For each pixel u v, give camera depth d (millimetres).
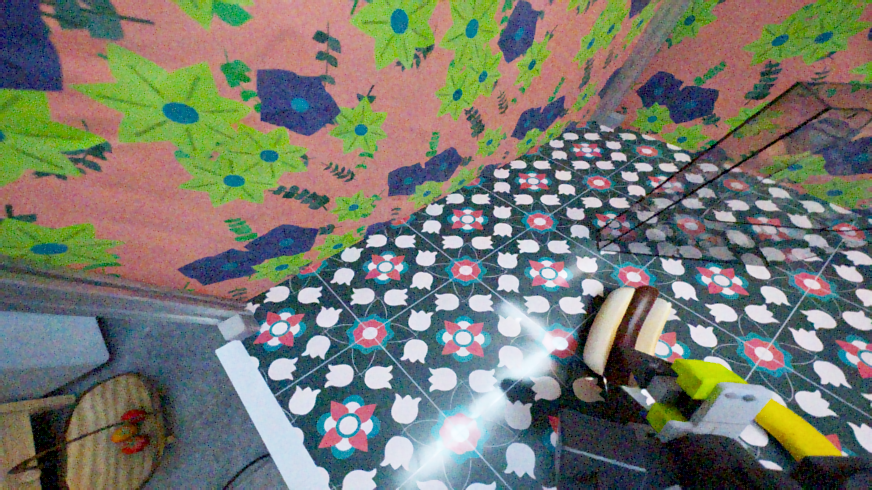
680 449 172
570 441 168
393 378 290
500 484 239
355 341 313
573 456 164
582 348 304
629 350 245
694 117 459
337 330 321
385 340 313
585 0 278
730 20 356
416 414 270
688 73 423
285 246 305
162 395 947
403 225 412
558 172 475
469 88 279
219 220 227
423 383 286
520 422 265
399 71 216
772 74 365
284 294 349
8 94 115
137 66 131
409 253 382
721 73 398
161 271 233
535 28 267
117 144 149
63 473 756
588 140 527
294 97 185
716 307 328
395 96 233
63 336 939
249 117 178
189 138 167
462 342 310
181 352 1044
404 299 342
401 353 304
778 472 144
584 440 168
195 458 855
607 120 540
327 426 266
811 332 309
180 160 174
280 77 170
